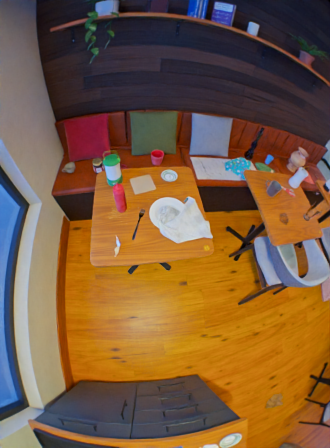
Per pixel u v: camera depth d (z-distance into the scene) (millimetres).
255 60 830
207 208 1771
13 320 688
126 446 244
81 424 318
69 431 257
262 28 515
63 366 900
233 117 1403
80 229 1620
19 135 721
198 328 1292
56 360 866
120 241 814
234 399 943
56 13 296
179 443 269
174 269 1525
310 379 924
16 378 470
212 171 1439
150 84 1080
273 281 1061
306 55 536
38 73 687
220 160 1527
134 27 608
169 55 857
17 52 355
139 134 1296
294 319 1326
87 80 941
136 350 1168
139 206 914
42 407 436
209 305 1393
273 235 906
